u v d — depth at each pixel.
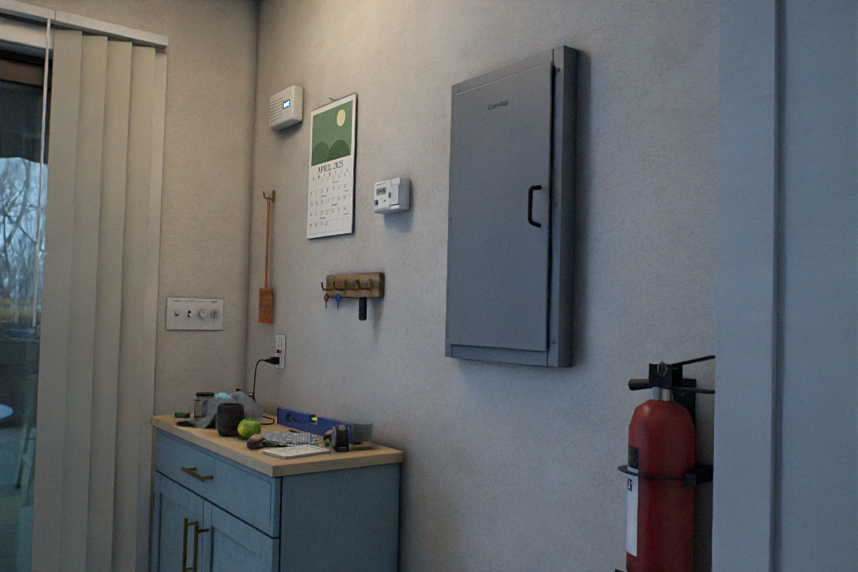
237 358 2.821
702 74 1.328
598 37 1.523
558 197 1.533
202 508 2.130
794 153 0.819
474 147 1.736
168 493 2.366
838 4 0.787
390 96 2.124
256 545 1.840
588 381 1.507
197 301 2.724
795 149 0.818
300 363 2.486
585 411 1.510
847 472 0.760
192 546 2.201
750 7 0.858
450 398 1.854
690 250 1.333
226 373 2.794
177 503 2.316
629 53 1.459
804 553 0.791
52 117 2.413
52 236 2.400
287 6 2.681
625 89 1.463
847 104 0.776
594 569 1.474
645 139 1.421
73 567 2.411
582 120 1.548
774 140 0.830
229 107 2.813
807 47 0.812
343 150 2.301
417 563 1.932
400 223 2.058
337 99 2.364
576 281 1.543
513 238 1.620
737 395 0.852
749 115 0.854
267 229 2.680
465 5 1.871
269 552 1.780
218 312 2.772
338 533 1.874
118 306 2.490
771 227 0.828
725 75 0.880
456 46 1.893
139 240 2.543
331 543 1.862
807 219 0.804
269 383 2.666
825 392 0.782
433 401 1.907
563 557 1.539
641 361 1.407
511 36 1.731
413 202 2.013
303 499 1.817
